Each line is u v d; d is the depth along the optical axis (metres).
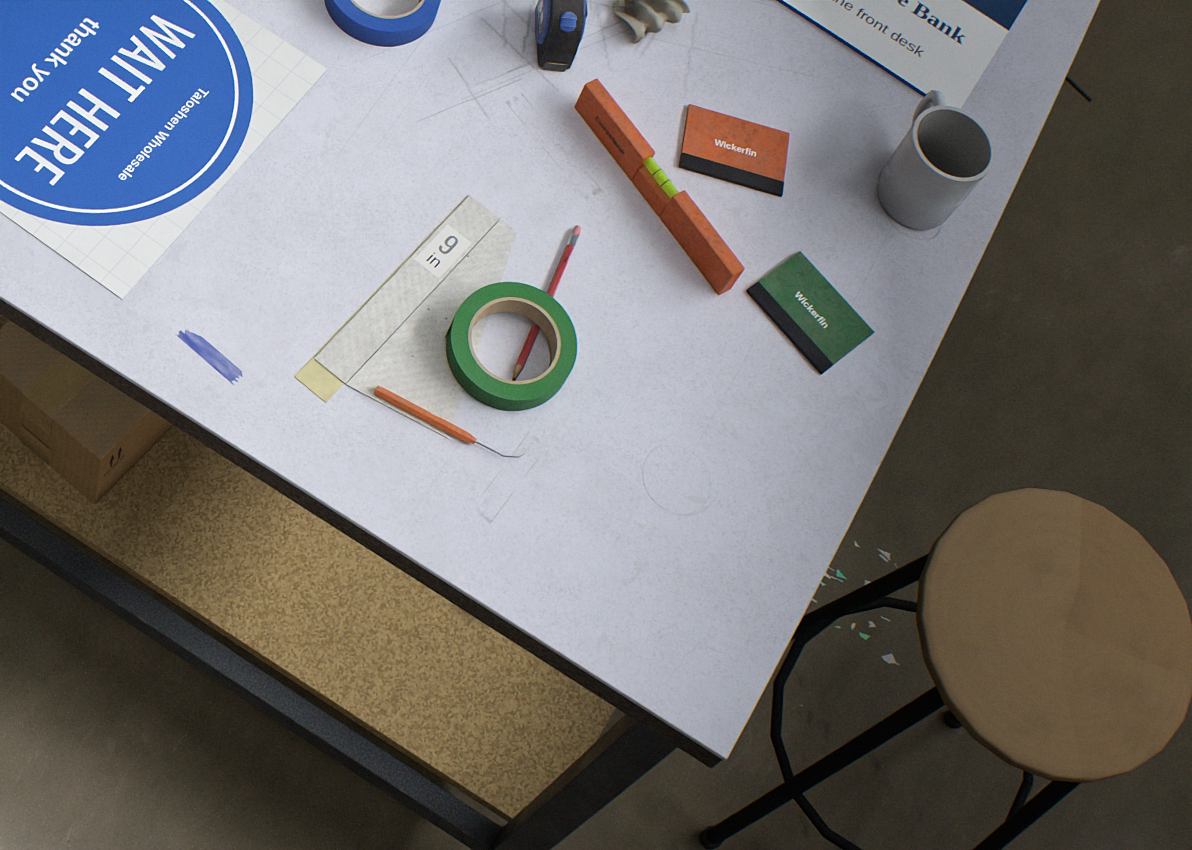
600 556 1.611
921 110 1.759
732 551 1.614
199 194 1.758
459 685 2.262
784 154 1.785
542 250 1.740
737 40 1.848
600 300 1.719
